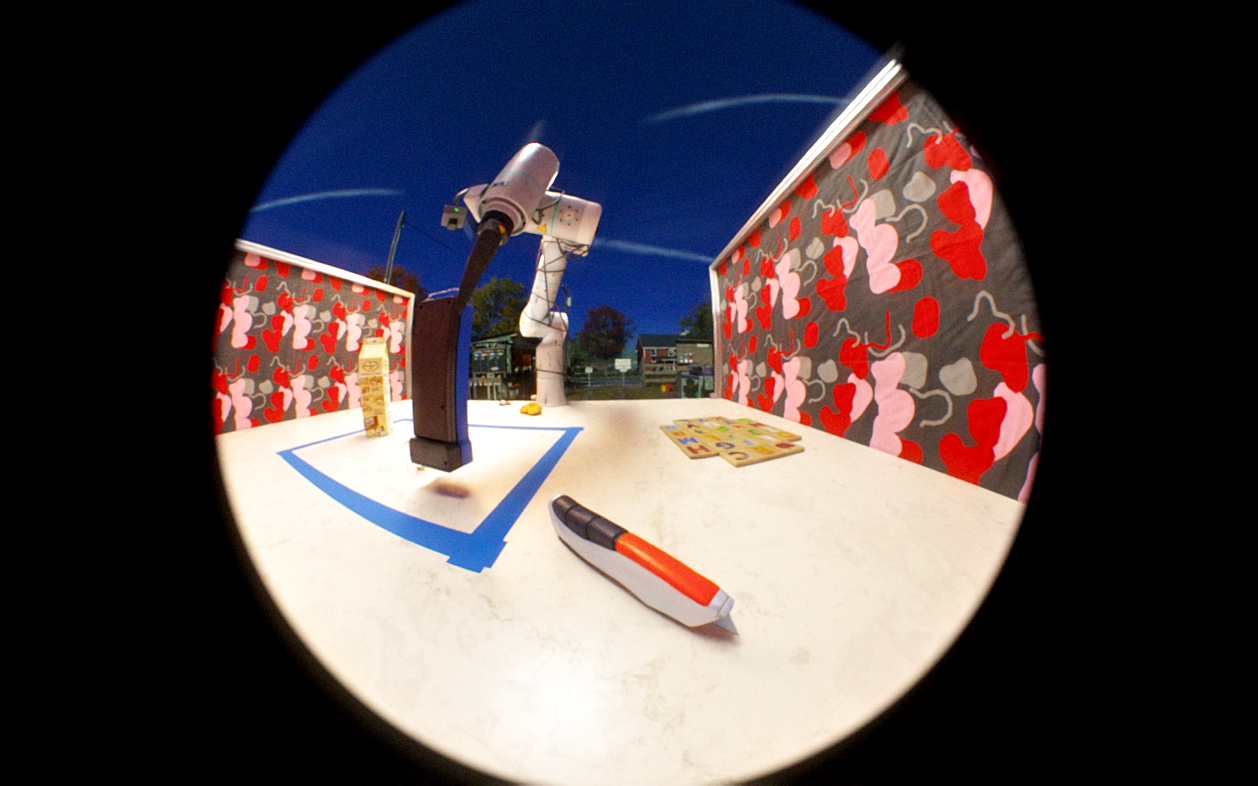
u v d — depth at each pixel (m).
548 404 0.951
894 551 0.083
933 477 0.134
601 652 0.075
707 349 6.636
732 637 0.076
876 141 0.124
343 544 0.080
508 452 0.401
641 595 0.110
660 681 0.055
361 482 0.184
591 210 0.401
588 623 0.095
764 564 0.132
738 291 0.865
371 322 0.772
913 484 0.147
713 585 0.091
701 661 0.065
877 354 0.284
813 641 0.054
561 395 0.998
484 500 0.229
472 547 0.148
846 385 0.370
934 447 0.153
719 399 1.075
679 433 0.517
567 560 0.154
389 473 0.235
